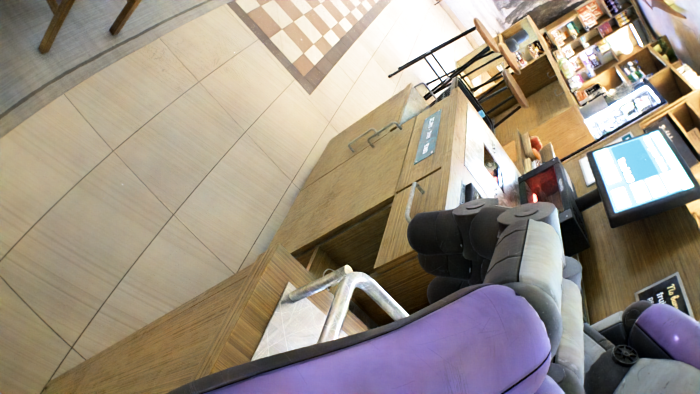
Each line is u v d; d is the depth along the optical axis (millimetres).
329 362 94
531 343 98
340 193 1560
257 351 333
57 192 1205
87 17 1545
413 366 92
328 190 1682
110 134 1453
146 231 1415
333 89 2839
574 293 173
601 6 6318
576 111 2902
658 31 5736
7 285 961
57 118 1296
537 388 102
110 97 1513
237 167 1888
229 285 432
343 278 339
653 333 219
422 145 1361
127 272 1295
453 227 205
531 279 121
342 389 88
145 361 439
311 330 386
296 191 2115
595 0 6295
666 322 217
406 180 1252
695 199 1075
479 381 92
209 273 1542
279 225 1927
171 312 514
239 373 93
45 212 1146
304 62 2720
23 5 1300
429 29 5567
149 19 1831
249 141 2019
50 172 1208
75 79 1404
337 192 1590
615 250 1322
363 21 3853
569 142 3043
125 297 1250
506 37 5423
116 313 1202
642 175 1245
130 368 461
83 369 672
